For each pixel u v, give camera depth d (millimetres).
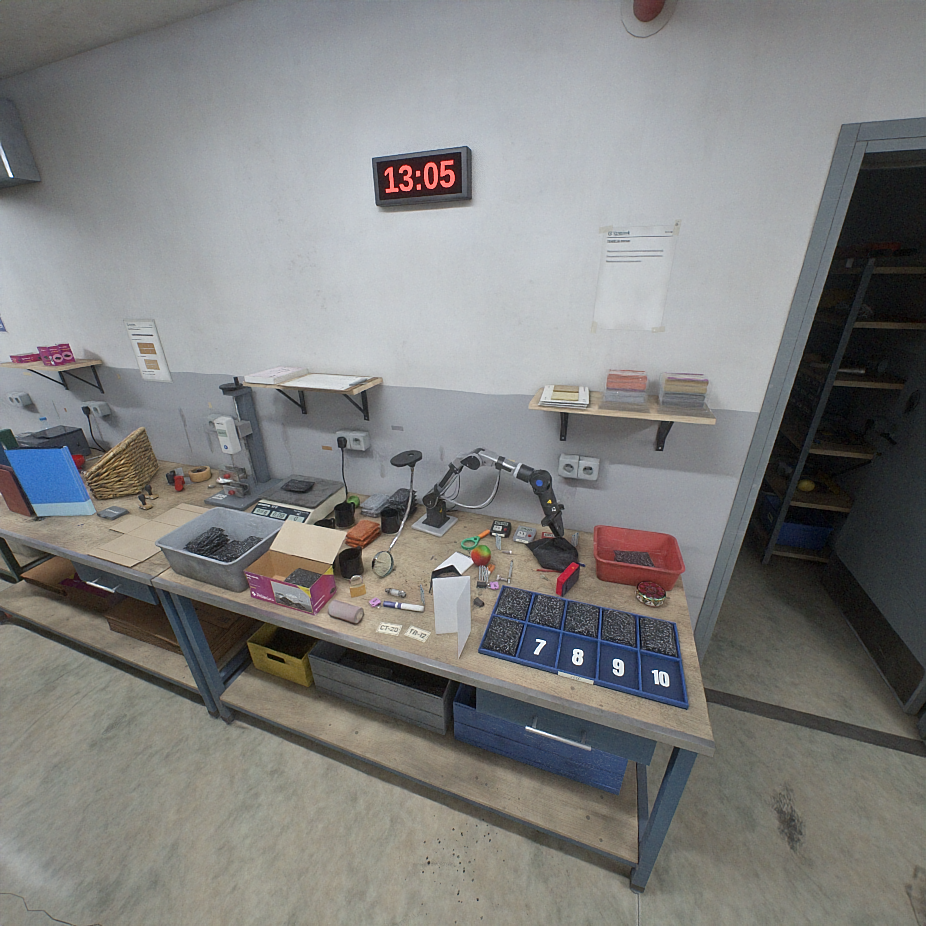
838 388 2682
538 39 1125
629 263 1267
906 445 2009
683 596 1342
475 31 1163
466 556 1545
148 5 1329
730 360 1281
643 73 1082
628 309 1319
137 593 1618
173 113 1563
